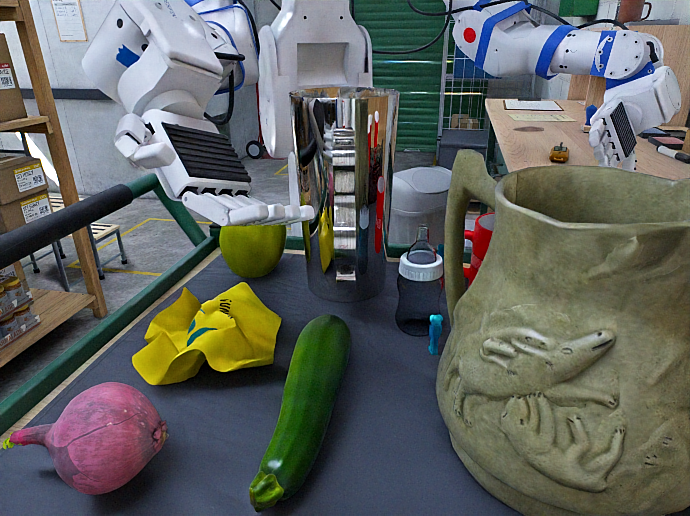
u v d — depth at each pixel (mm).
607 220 364
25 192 1828
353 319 551
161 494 343
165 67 406
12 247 489
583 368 268
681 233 234
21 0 1716
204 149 423
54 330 2171
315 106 486
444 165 3780
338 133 479
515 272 295
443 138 3882
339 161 456
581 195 365
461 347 333
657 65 789
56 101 3776
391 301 588
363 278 572
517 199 351
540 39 892
